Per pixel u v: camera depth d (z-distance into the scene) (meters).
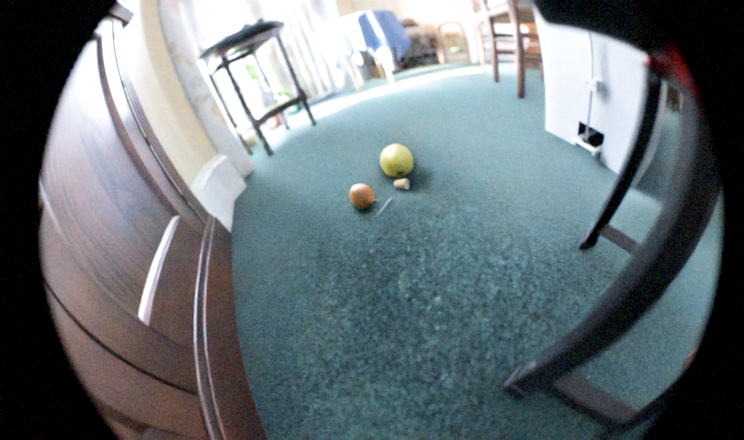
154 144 0.278
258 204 0.620
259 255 0.438
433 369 0.207
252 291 0.366
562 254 0.248
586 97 0.296
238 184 0.738
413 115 0.799
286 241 0.446
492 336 0.213
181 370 0.132
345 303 0.304
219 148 0.687
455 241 0.330
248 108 0.780
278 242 0.451
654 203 0.196
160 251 0.221
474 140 0.541
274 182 0.701
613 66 0.164
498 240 0.306
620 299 0.055
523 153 0.445
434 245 0.337
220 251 0.417
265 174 0.796
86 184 0.070
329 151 0.744
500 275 0.266
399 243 0.360
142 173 0.224
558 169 0.372
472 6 0.897
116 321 0.074
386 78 1.895
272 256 0.423
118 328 0.072
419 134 0.648
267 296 0.348
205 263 0.334
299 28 1.439
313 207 0.509
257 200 0.643
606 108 0.252
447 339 0.229
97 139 0.088
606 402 0.057
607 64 0.177
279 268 0.392
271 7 1.228
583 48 0.213
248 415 0.168
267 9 1.275
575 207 0.292
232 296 0.362
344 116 1.074
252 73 1.198
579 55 0.238
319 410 0.192
